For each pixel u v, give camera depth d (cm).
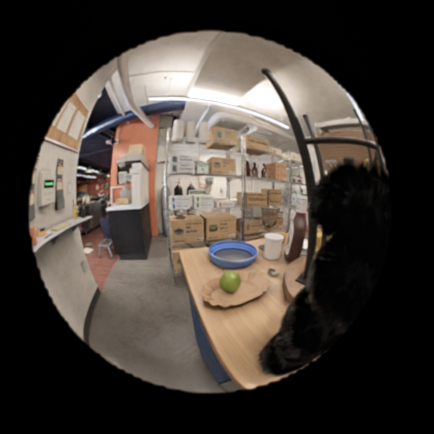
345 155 53.7
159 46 42.6
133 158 180.0
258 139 162.9
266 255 46.8
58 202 50.5
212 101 180.2
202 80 130.7
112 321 69.0
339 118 145.9
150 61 80.2
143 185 224.3
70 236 71.4
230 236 169.6
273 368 5.4
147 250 228.2
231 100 189.1
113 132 267.5
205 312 23.6
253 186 409.8
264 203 178.8
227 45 47.0
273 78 18.3
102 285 117.2
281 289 28.8
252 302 25.9
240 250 55.1
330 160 67.6
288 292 24.2
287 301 23.7
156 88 169.9
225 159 152.1
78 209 234.1
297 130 20.6
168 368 36.4
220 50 59.6
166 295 131.0
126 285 133.8
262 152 174.6
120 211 185.9
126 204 219.5
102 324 57.5
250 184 415.0
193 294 29.7
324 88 78.7
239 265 41.1
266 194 177.9
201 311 23.9
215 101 181.1
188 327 88.1
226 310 24.1
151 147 292.7
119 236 189.9
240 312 23.2
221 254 51.6
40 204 23.4
